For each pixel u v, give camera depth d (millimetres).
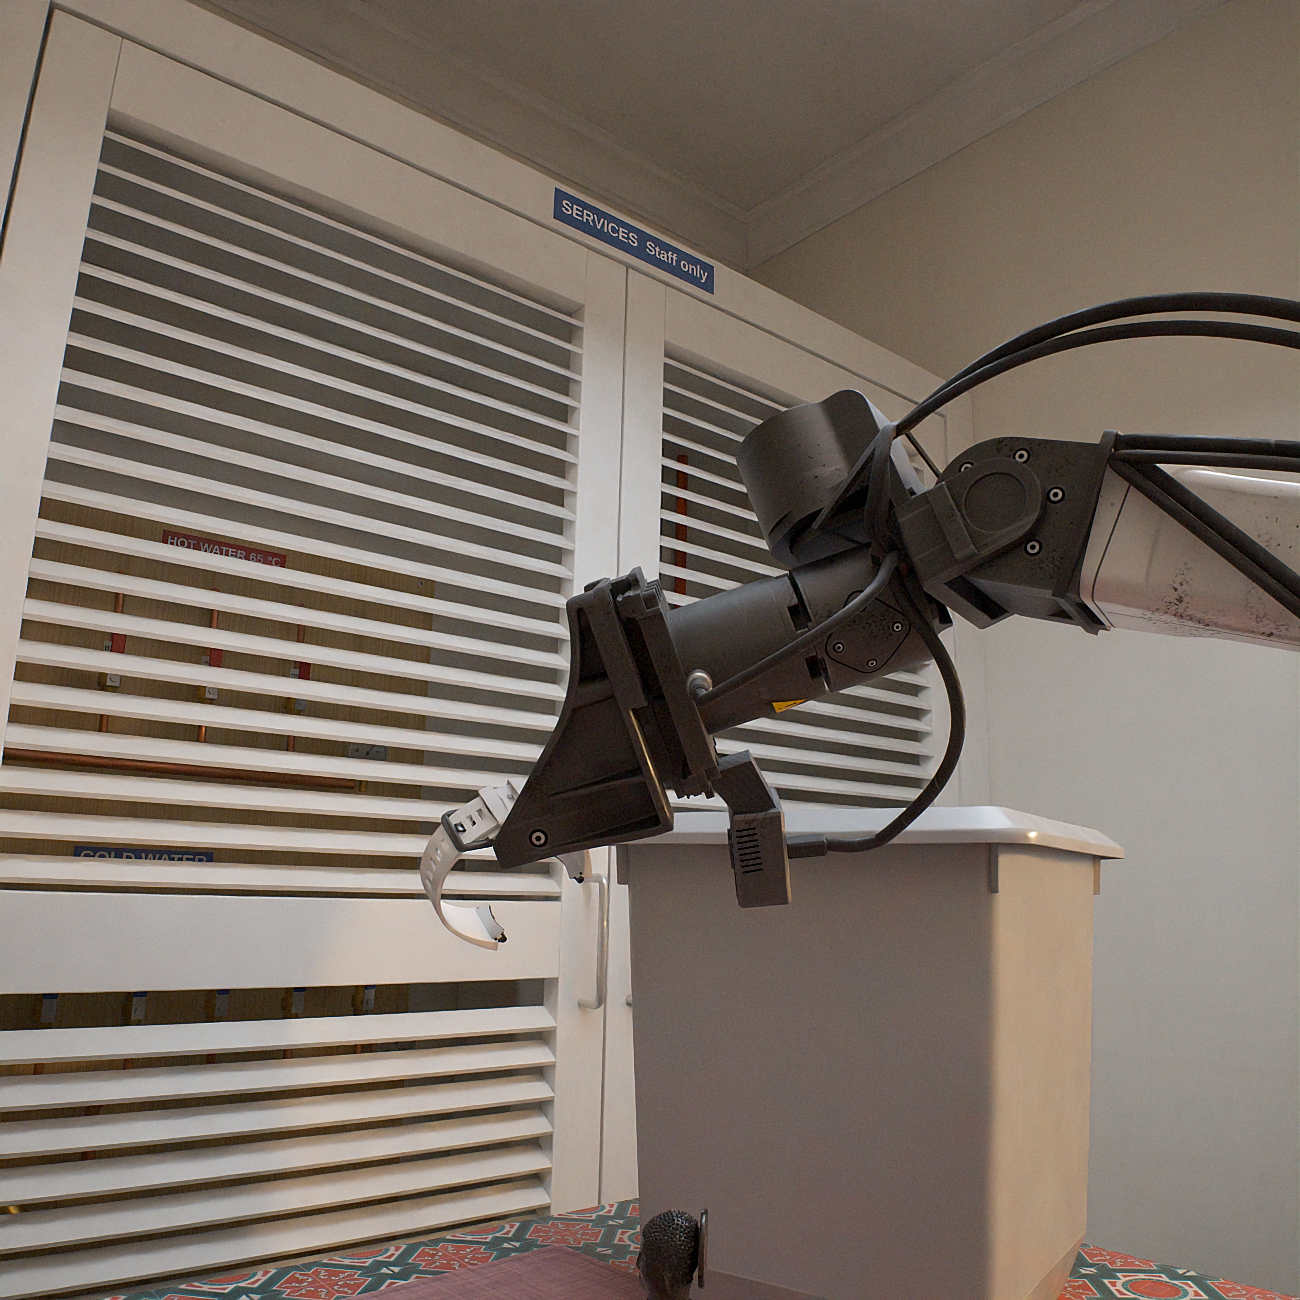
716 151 2349
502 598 2051
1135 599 376
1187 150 1792
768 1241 672
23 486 985
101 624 1013
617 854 780
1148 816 1683
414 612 1908
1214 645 1642
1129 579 375
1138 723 1719
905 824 455
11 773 960
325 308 1781
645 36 2021
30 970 930
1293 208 1637
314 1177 1087
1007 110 2089
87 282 1638
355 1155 1094
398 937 1160
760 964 706
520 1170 1211
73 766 1515
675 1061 730
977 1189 605
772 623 440
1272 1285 1429
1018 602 429
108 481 1618
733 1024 710
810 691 450
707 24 1987
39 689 986
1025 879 680
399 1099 1148
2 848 1441
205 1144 1549
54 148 1045
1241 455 347
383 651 1858
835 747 2211
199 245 1600
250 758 1097
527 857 452
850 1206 646
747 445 483
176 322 1721
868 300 2328
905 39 2006
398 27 1995
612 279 1511
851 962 670
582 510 1414
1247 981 1527
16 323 1000
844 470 460
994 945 626
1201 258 1747
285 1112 1067
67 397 1596
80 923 962
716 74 2116
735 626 443
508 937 1247
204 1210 998
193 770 1570
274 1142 1067
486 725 1986
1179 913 1620
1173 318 1772
